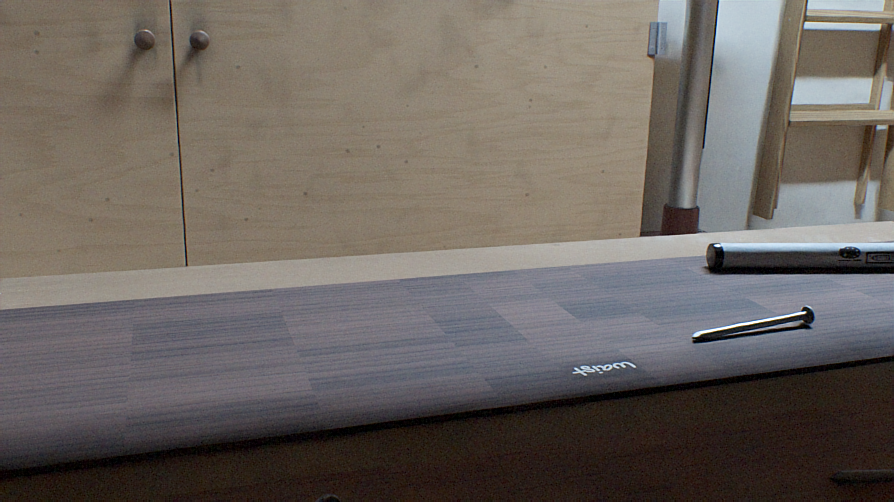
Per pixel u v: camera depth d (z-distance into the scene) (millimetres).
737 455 215
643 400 249
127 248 1430
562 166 1633
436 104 1525
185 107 1398
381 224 1555
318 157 1486
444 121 1538
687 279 357
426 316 307
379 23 1456
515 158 1599
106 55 1341
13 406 232
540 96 1581
